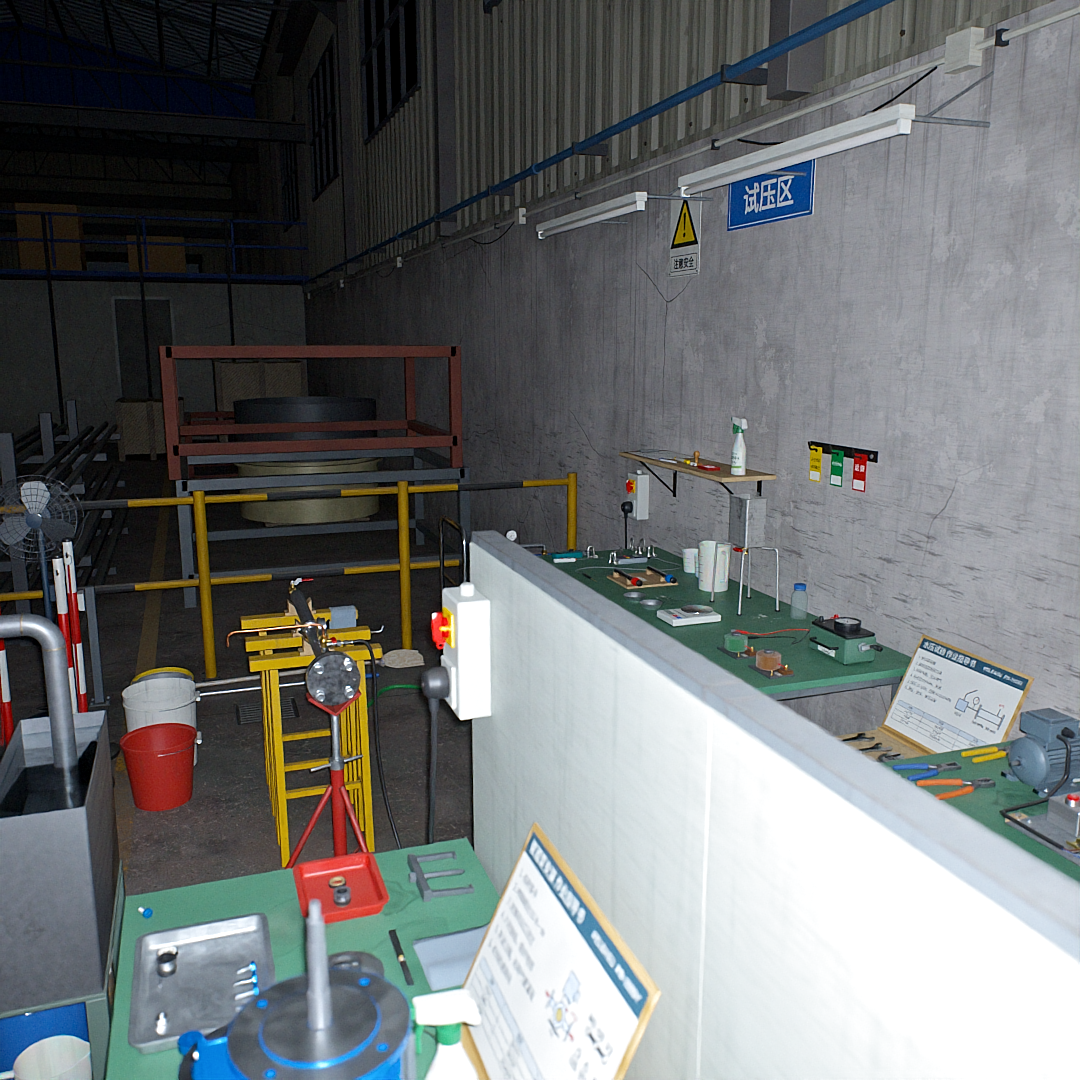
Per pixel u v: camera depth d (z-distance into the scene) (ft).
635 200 13.160
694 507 15.214
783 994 3.195
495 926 5.058
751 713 3.333
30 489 14.730
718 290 14.106
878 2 9.815
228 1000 5.198
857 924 2.796
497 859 6.390
